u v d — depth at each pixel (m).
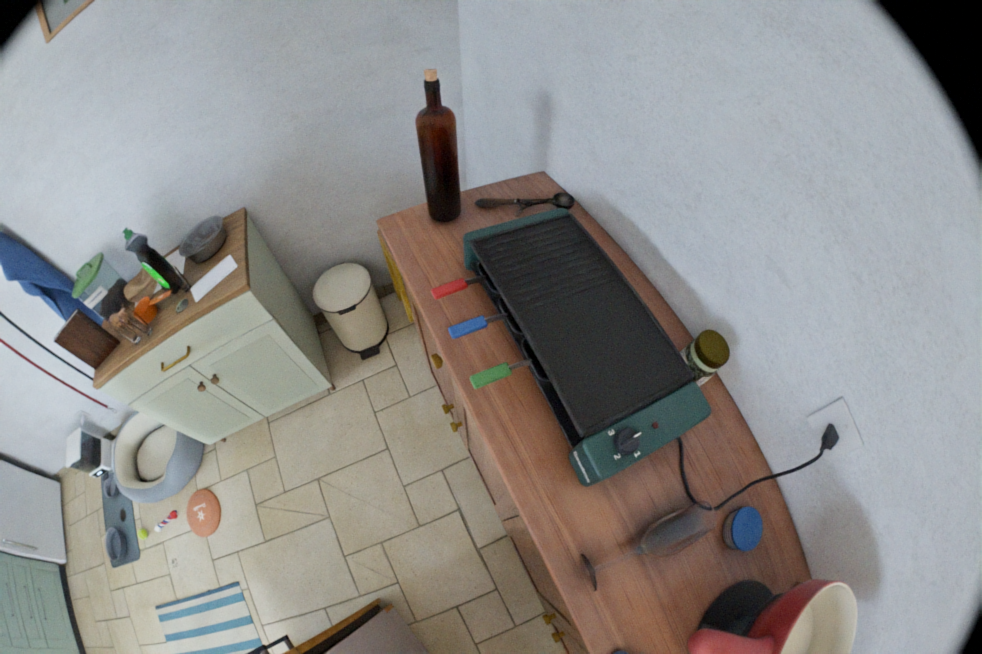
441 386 1.279
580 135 0.616
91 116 0.376
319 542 1.288
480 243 0.577
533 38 0.529
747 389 0.498
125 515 1.312
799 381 0.377
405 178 1.205
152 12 0.249
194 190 0.822
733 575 0.413
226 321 0.874
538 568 0.797
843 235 0.222
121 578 1.163
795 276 0.327
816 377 0.342
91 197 0.574
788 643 0.258
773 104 0.218
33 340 0.684
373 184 1.169
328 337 1.670
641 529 0.465
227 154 0.790
